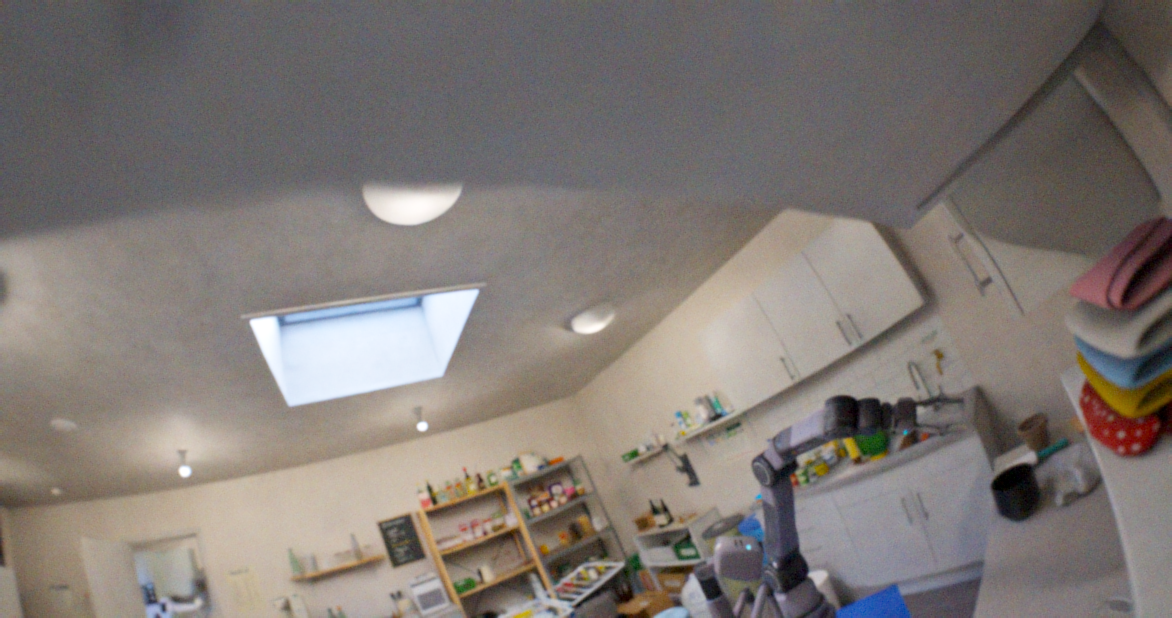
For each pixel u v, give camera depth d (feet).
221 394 5.235
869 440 5.993
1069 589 0.759
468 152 0.308
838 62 0.356
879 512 5.232
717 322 9.054
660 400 12.294
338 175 0.267
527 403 14.217
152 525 7.023
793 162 0.534
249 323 4.185
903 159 0.713
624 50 0.272
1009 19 0.326
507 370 10.003
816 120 0.452
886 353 6.568
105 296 2.562
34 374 2.379
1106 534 0.751
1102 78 0.504
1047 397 3.752
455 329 7.177
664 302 10.372
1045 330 3.805
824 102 0.420
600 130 0.344
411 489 11.749
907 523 4.766
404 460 12.160
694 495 11.455
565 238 5.794
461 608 9.282
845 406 1.751
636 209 5.858
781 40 0.306
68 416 3.334
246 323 4.155
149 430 4.956
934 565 4.222
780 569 2.612
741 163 0.484
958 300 5.246
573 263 6.552
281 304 4.271
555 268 6.456
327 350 7.529
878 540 5.195
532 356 9.825
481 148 0.310
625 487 14.286
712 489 10.840
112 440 4.529
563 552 11.423
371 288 4.868
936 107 0.540
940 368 5.175
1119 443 0.355
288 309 4.396
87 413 3.595
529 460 12.836
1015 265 1.205
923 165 0.817
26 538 3.762
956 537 3.975
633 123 0.351
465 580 10.564
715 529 9.321
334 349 7.612
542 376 11.807
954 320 5.344
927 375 5.845
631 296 8.977
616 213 5.743
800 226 7.899
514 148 0.325
